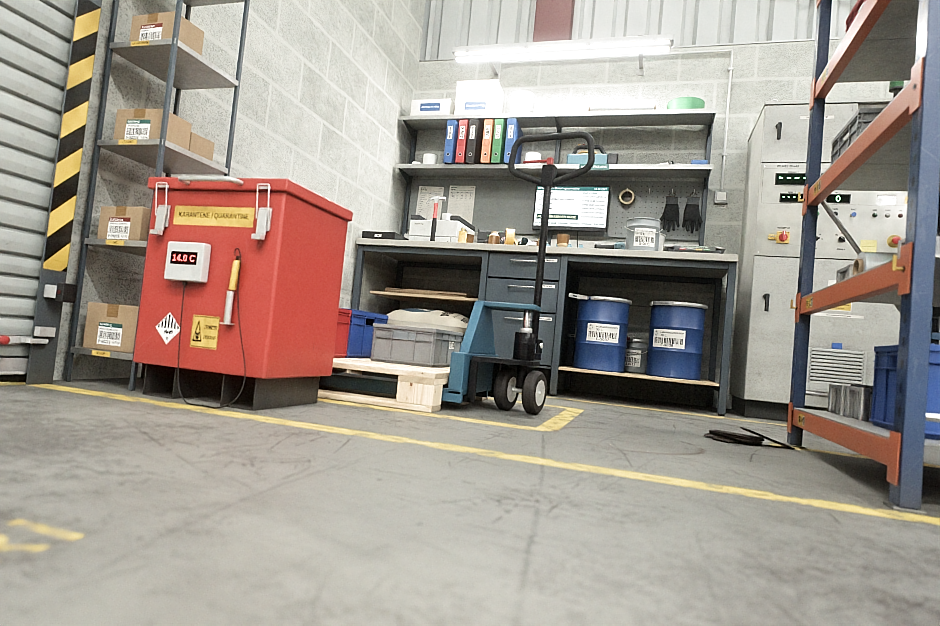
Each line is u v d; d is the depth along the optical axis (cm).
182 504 82.6
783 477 151.0
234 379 186.0
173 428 137.7
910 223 129.6
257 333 176.8
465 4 490.0
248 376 176.8
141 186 233.4
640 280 417.8
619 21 451.5
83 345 205.4
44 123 188.6
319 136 350.7
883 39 191.9
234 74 278.3
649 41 383.0
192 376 194.0
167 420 147.4
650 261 345.9
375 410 206.6
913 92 132.6
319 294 200.4
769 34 418.2
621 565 75.1
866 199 324.1
